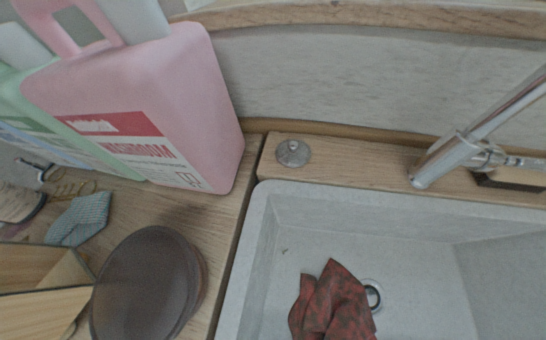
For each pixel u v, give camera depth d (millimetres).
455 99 209
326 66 219
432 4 124
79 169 348
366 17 145
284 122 317
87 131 149
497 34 126
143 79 95
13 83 123
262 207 259
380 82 220
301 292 347
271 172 281
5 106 131
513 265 242
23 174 510
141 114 114
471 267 316
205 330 172
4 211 240
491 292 268
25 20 98
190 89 140
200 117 162
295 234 447
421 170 221
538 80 97
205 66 155
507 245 257
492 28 124
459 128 164
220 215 256
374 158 279
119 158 201
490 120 133
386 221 302
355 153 289
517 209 210
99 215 254
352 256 399
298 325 303
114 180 316
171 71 114
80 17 192
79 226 256
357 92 244
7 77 128
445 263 358
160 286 150
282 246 432
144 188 297
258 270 256
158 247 173
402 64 190
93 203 264
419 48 169
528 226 211
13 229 265
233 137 254
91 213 256
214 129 194
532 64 147
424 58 177
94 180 322
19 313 116
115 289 149
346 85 238
